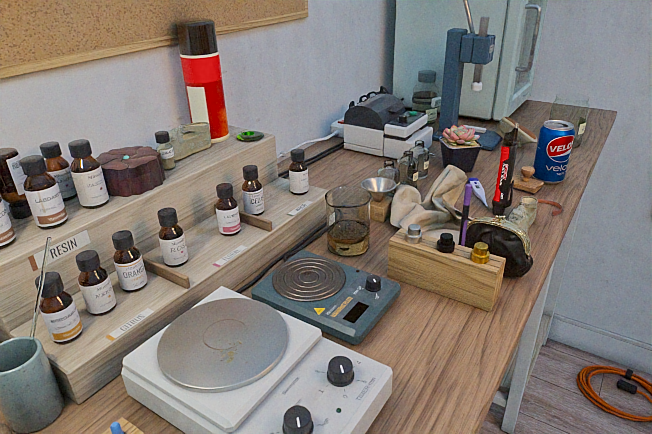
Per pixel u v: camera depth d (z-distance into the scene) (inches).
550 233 32.70
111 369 22.05
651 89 54.02
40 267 22.97
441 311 25.98
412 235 27.11
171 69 33.07
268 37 40.37
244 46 38.31
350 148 46.57
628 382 65.96
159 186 28.07
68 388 20.89
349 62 51.93
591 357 70.07
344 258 30.62
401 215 33.56
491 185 39.41
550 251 30.79
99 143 29.96
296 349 20.48
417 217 32.17
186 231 30.11
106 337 21.93
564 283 69.11
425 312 25.93
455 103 47.42
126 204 26.21
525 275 28.63
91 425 20.18
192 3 32.59
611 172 59.76
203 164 30.82
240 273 28.30
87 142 24.60
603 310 67.58
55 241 23.30
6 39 23.91
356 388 19.28
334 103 51.44
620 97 55.97
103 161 27.27
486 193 38.16
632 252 62.27
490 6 47.61
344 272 27.31
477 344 23.77
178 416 19.04
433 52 52.60
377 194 33.75
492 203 34.82
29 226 24.26
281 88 43.43
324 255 30.97
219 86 32.98
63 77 27.15
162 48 32.07
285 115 44.88
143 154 28.07
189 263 27.01
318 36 46.15
